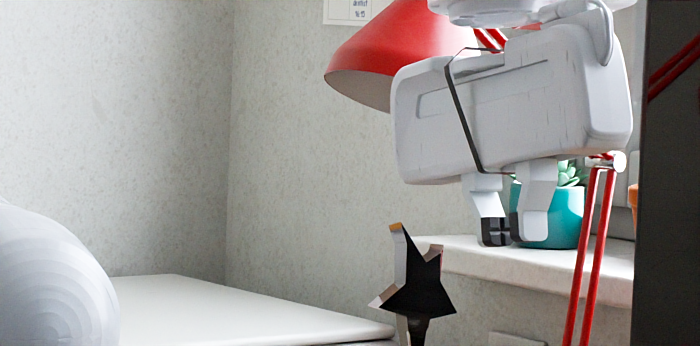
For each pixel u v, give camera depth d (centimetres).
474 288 215.1
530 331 208.2
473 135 120.6
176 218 247.7
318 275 237.2
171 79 245.7
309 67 238.3
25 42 233.0
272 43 244.3
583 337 173.2
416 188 222.7
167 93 245.5
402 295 141.0
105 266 241.9
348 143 232.4
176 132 246.7
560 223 202.7
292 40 241.0
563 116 112.9
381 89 162.4
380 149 227.7
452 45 151.9
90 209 240.0
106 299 96.6
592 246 208.2
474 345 215.1
